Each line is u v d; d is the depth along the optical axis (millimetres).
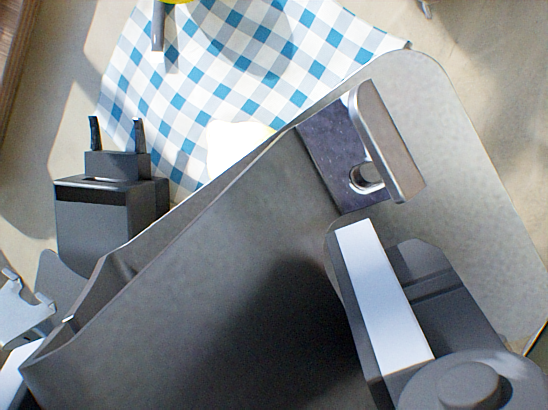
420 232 137
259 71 494
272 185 96
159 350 80
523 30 414
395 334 66
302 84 481
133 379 77
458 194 133
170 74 527
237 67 501
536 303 135
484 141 435
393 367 61
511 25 417
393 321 68
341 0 460
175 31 518
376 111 87
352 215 140
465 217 134
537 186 425
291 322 92
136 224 504
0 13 554
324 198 102
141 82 539
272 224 95
